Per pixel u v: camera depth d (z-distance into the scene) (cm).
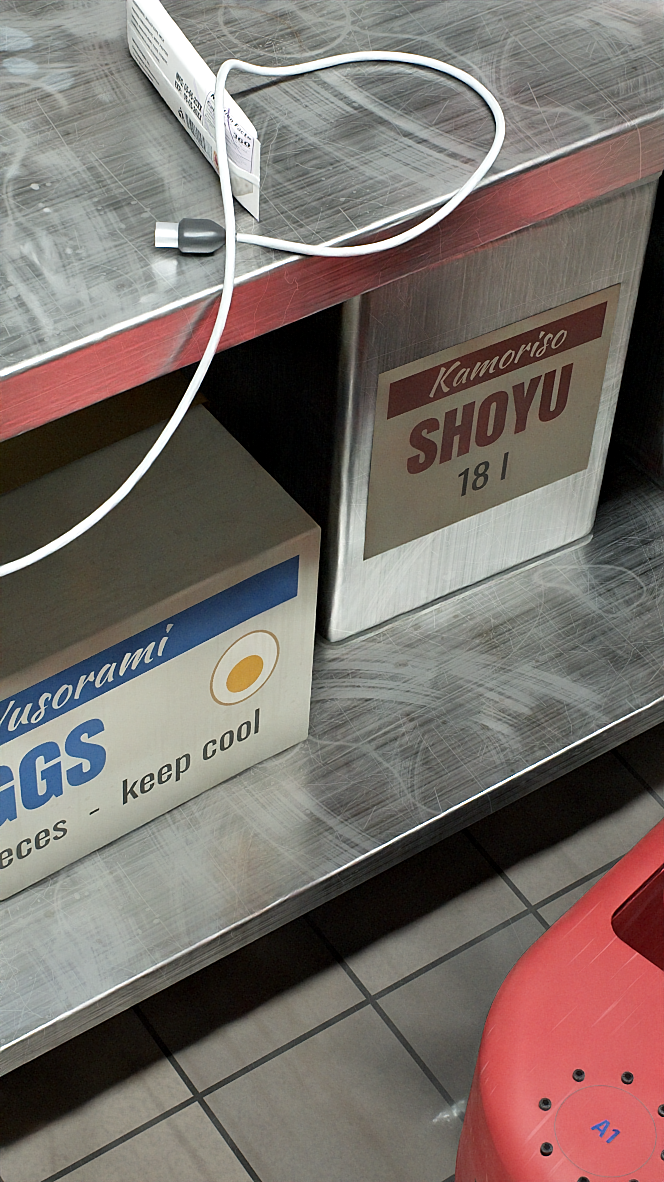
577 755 159.8
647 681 162.9
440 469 155.4
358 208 106.3
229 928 147.4
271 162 108.2
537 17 117.2
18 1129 162.6
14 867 145.9
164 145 108.7
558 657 164.0
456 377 149.5
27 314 100.3
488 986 172.4
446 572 164.3
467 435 154.4
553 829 182.4
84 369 100.3
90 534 141.0
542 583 168.7
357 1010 170.5
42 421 101.0
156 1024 168.8
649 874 133.6
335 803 154.4
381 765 156.7
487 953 174.3
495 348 149.6
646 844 135.6
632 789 185.4
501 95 112.6
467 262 142.3
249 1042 168.2
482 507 161.1
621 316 154.7
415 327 143.9
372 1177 161.5
